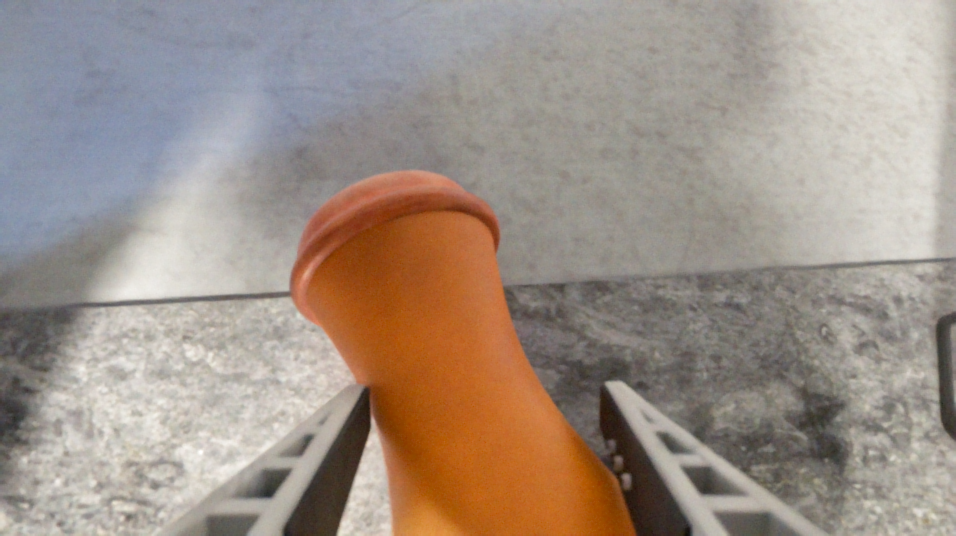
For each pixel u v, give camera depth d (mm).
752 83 265
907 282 224
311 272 150
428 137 229
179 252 195
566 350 195
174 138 215
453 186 161
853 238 233
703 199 232
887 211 241
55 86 219
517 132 236
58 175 202
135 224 198
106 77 223
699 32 277
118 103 219
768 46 278
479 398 128
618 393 131
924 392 204
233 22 243
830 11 296
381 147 224
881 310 217
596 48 263
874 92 273
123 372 174
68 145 208
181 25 239
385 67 243
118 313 182
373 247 143
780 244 227
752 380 198
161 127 216
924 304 221
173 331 182
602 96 250
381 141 226
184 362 178
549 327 198
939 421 200
